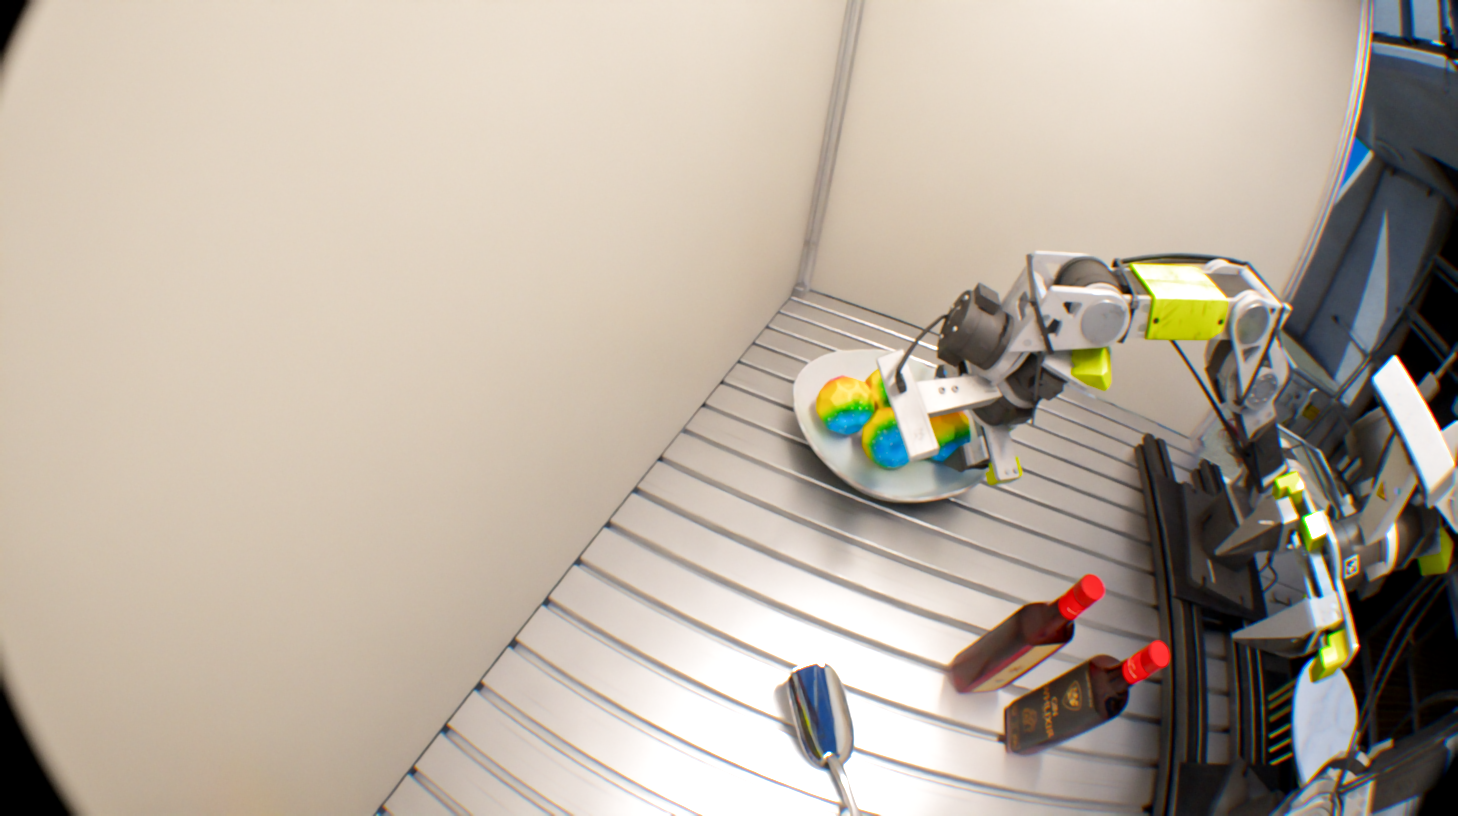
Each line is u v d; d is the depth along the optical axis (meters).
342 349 0.160
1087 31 0.449
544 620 0.374
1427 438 0.069
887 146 0.672
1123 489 0.559
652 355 0.437
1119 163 0.526
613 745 0.301
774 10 0.388
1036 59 0.506
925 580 0.447
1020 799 0.276
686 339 0.495
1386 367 0.110
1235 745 0.240
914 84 0.603
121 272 0.060
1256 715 0.240
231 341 0.109
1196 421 0.642
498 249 0.228
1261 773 0.179
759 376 0.664
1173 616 0.374
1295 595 0.816
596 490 0.422
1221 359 0.313
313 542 0.161
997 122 0.581
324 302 0.145
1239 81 0.360
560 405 0.330
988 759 0.302
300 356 0.141
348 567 0.183
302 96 0.104
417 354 0.200
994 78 0.549
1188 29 0.367
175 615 0.085
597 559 0.431
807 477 0.538
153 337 0.077
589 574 0.417
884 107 0.640
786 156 0.569
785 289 0.788
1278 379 0.266
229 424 0.114
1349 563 0.131
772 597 0.423
